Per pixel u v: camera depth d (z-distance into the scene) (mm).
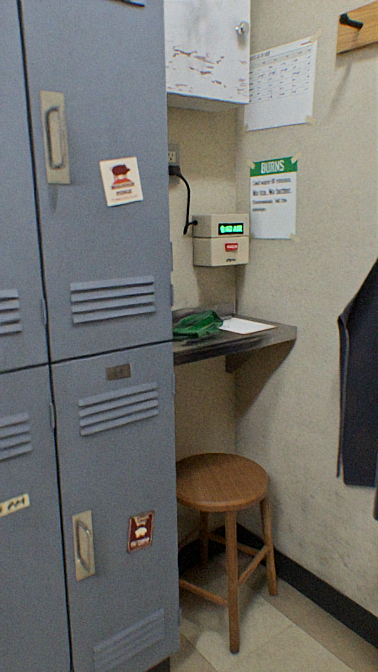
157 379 1221
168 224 1167
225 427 1926
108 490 1190
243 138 1702
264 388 1797
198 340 1442
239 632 1633
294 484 1751
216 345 1427
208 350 1413
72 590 1178
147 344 1210
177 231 1650
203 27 1406
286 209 1599
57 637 1175
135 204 1108
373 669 1502
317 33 1425
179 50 1374
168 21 1341
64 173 1003
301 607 1731
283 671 1497
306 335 1611
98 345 1112
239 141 1718
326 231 1495
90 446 1142
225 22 1446
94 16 990
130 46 1043
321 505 1668
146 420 1222
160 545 1314
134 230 1117
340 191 1439
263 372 1789
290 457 1746
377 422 1426
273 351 1735
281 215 1618
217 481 1613
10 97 924
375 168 1347
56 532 1127
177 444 1799
